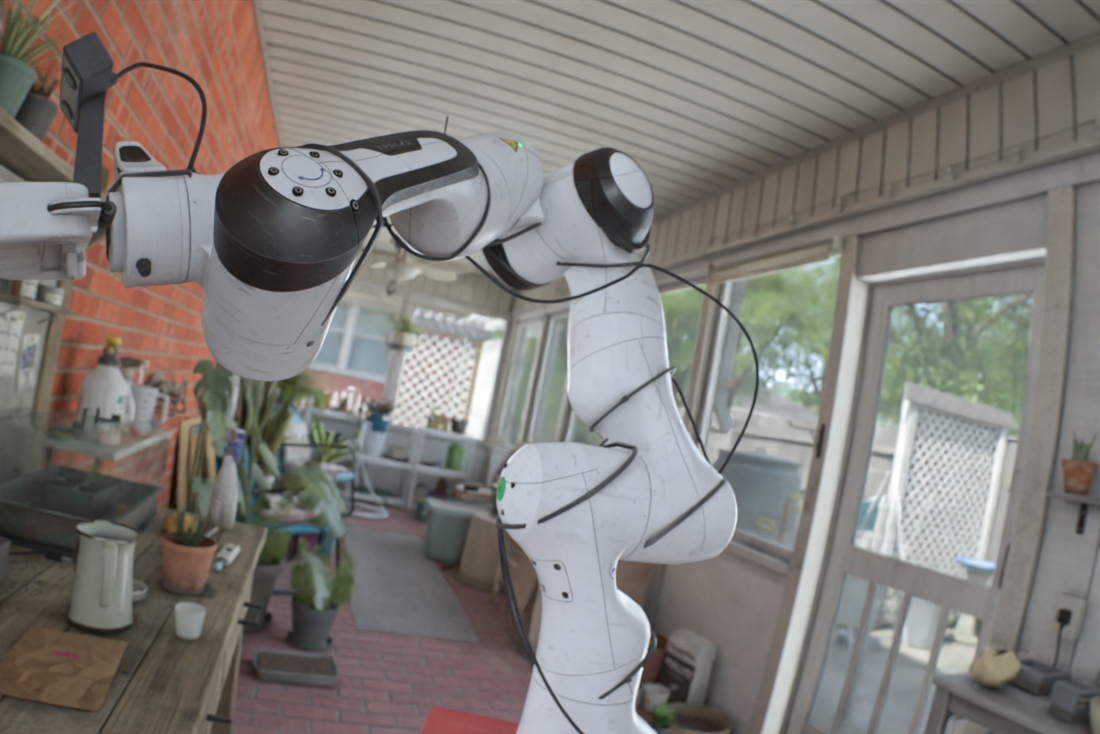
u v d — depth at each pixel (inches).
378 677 107.97
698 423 145.74
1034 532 64.94
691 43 90.69
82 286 59.37
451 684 111.77
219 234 15.13
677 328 166.97
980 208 81.31
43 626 27.11
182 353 111.65
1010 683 54.73
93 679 23.96
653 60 97.83
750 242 133.33
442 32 100.07
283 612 127.73
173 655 28.92
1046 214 70.88
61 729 19.83
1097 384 61.57
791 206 120.70
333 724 87.86
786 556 109.00
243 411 161.80
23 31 29.02
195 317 116.61
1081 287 65.14
